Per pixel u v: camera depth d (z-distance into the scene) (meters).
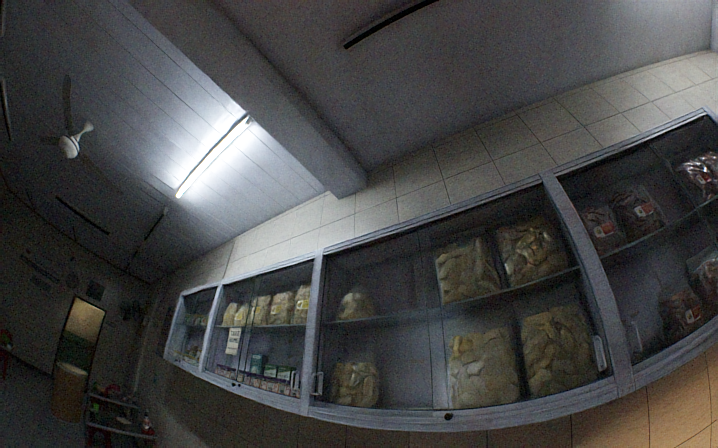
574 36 0.730
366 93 1.240
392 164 1.619
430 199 1.268
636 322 0.297
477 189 1.120
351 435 0.792
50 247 2.652
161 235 2.646
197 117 1.324
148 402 1.994
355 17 0.897
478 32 0.883
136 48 0.851
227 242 2.637
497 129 1.227
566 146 0.894
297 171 1.737
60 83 0.805
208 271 2.578
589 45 0.730
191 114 1.300
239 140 1.500
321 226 1.705
